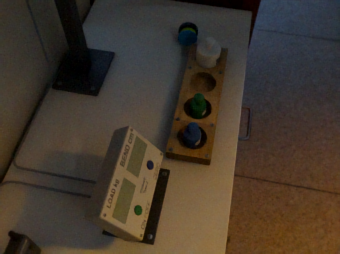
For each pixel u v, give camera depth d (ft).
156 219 2.106
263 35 6.892
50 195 2.199
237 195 5.024
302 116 5.810
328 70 6.389
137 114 2.553
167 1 3.278
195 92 2.562
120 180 1.860
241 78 2.755
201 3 3.447
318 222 4.815
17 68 2.308
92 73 2.735
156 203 2.162
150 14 3.173
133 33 3.031
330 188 5.098
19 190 2.216
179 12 3.192
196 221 2.115
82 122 2.509
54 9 2.666
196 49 2.808
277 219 4.834
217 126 2.501
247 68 6.398
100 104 2.600
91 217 1.743
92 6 3.228
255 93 6.074
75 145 2.403
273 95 6.052
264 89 6.125
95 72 2.741
